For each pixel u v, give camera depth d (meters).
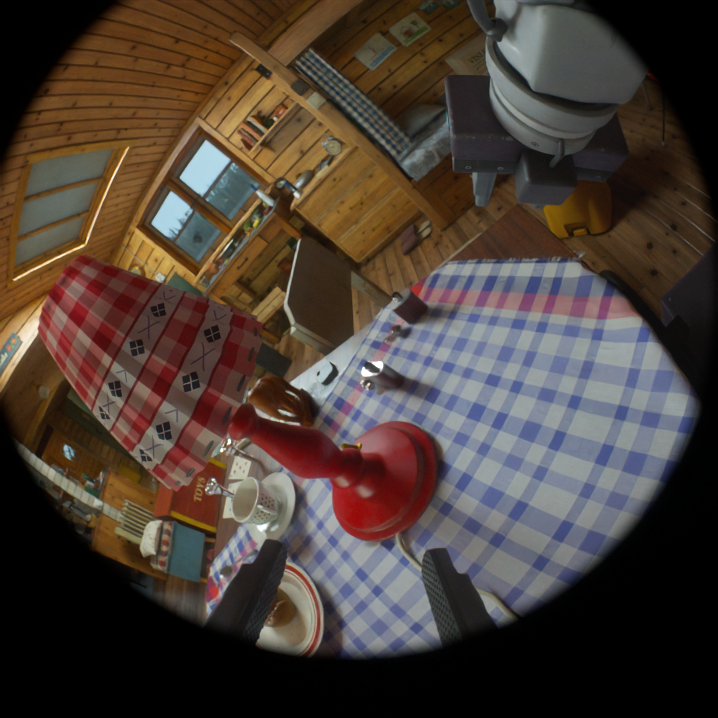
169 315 0.214
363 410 0.478
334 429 0.497
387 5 1.810
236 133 2.360
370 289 1.119
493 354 0.368
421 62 2.088
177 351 0.201
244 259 2.497
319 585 0.296
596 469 0.191
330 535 0.352
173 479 0.192
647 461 0.153
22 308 1.695
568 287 0.332
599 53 0.062
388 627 0.199
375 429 0.417
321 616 0.238
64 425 3.821
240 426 0.266
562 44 0.065
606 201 1.052
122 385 0.178
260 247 2.447
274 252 2.966
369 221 2.405
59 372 3.294
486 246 0.495
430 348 0.457
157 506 1.756
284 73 1.520
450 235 1.987
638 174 1.029
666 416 0.160
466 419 0.340
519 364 0.331
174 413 0.184
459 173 1.870
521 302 0.379
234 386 0.207
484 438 0.306
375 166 2.183
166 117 1.953
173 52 1.399
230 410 0.198
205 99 2.158
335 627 0.229
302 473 0.290
